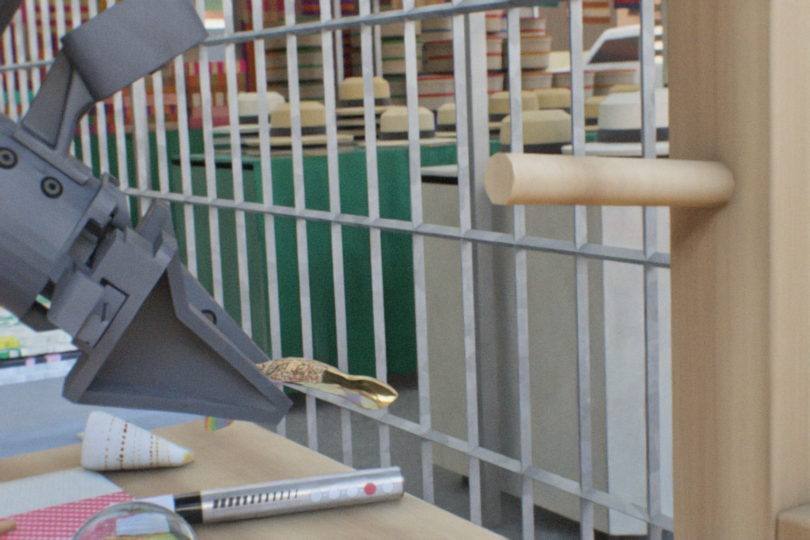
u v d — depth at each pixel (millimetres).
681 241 408
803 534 378
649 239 583
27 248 437
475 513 733
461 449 733
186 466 691
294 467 680
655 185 368
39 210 438
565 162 351
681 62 399
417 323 758
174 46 440
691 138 399
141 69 439
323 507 604
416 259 754
